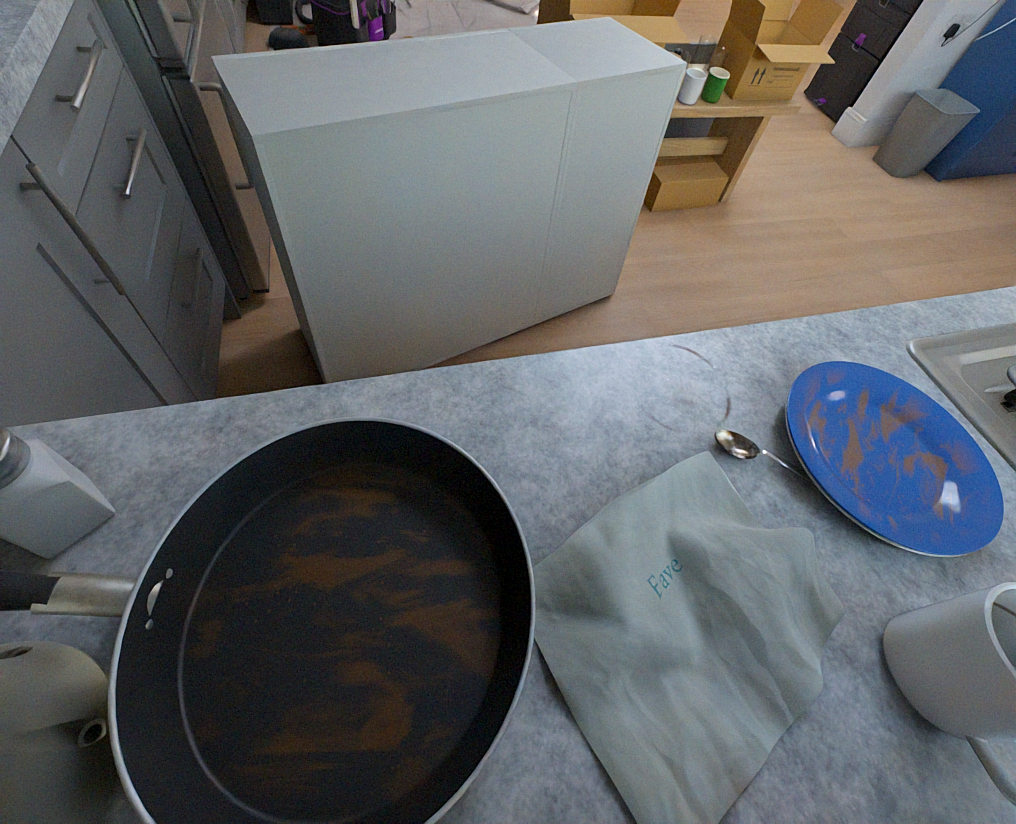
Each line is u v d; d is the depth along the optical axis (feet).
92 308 2.599
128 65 3.571
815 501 1.501
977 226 8.459
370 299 4.205
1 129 2.087
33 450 1.046
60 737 0.914
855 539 1.447
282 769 0.977
